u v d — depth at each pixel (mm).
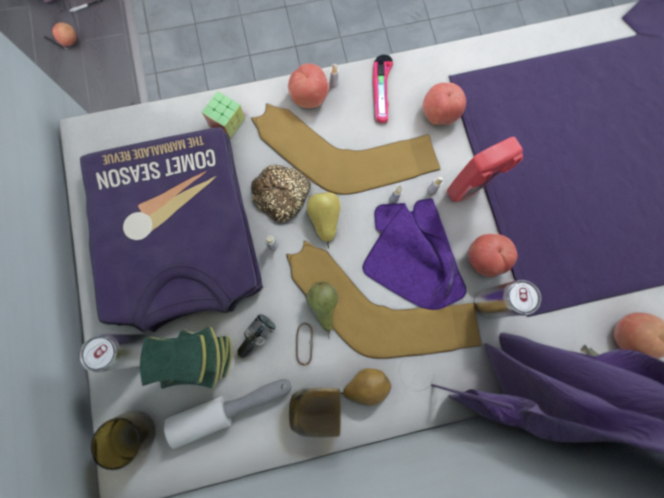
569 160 861
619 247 823
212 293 746
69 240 844
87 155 789
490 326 793
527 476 480
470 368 777
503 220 832
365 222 833
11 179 714
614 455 485
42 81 884
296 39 1832
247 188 845
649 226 833
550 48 920
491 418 662
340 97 890
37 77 869
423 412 760
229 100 824
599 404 458
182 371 614
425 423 756
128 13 1845
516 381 669
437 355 781
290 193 806
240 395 762
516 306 657
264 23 1846
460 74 900
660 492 390
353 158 857
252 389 765
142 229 765
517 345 723
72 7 1850
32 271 713
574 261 817
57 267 784
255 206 837
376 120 880
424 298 800
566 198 843
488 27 1854
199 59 1806
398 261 814
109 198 777
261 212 835
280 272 810
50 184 824
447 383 771
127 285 746
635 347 732
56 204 828
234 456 741
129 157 790
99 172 783
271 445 745
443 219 836
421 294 802
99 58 1800
